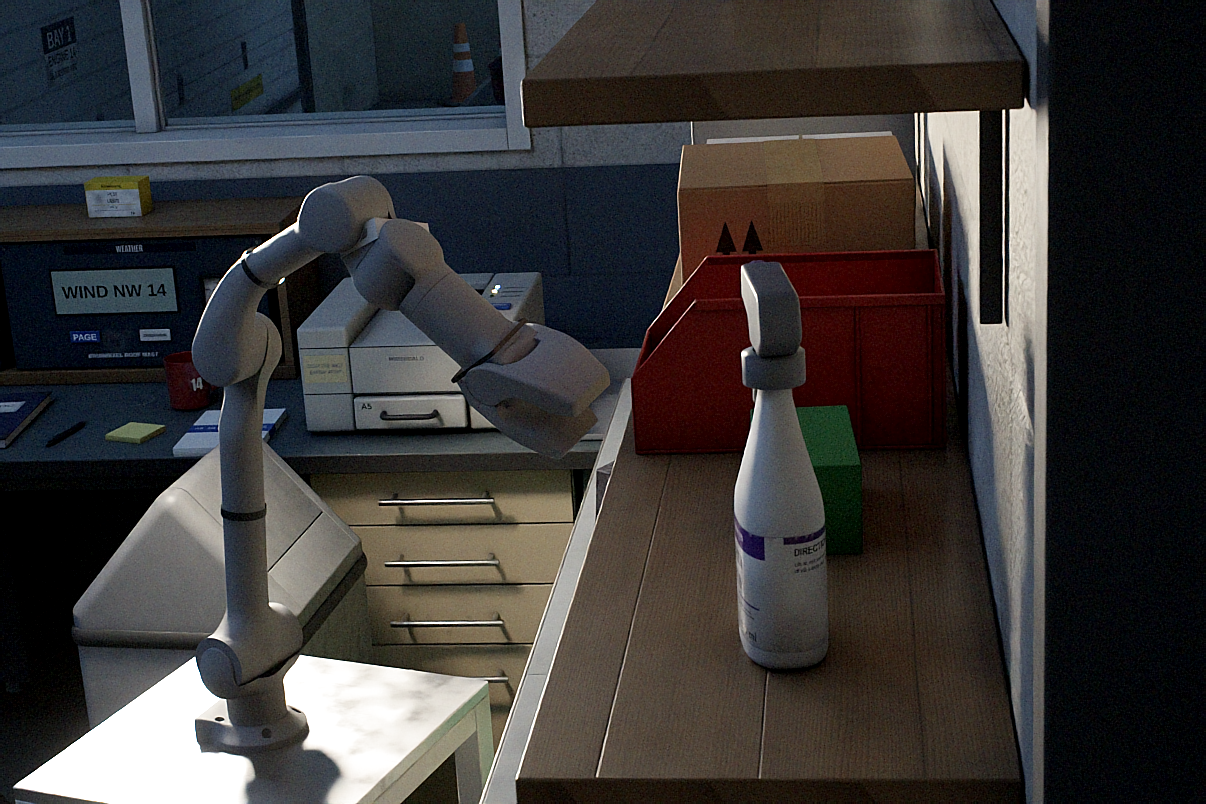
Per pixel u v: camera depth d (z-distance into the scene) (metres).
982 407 1.396
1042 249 0.779
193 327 3.977
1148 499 0.787
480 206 4.087
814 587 1.207
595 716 1.180
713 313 1.571
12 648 4.162
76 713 4.358
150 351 4.002
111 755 2.267
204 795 2.166
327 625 3.266
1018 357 1.072
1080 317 0.768
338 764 2.216
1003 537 1.221
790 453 1.195
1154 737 0.817
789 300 1.162
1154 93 0.740
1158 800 0.825
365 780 2.178
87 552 4.356
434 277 1.981
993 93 0.974
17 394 3.915
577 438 1.998
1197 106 0.740
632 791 1.108
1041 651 0.823
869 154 1.847
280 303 3.933
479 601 3.635
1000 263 1.141
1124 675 0.810
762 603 1.210
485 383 1.970
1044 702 0.819
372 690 2.389
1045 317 0.773
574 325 4.142
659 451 1.610
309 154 4.078
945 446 1.584
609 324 4.134
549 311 4.139
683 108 0.992
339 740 2.271
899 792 1.091
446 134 4.036
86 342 4.010
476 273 3.874
